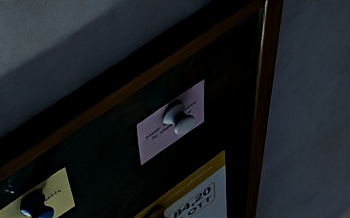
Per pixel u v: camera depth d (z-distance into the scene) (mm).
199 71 828
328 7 943
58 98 731
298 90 1049
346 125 1251
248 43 853
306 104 1097
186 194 1013
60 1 644
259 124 987
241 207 1163
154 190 951
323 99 1122
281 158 1174
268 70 904
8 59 652
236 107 938
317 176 1330
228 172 1052
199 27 767
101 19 692
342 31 1011
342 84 1129
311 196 1381
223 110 922
